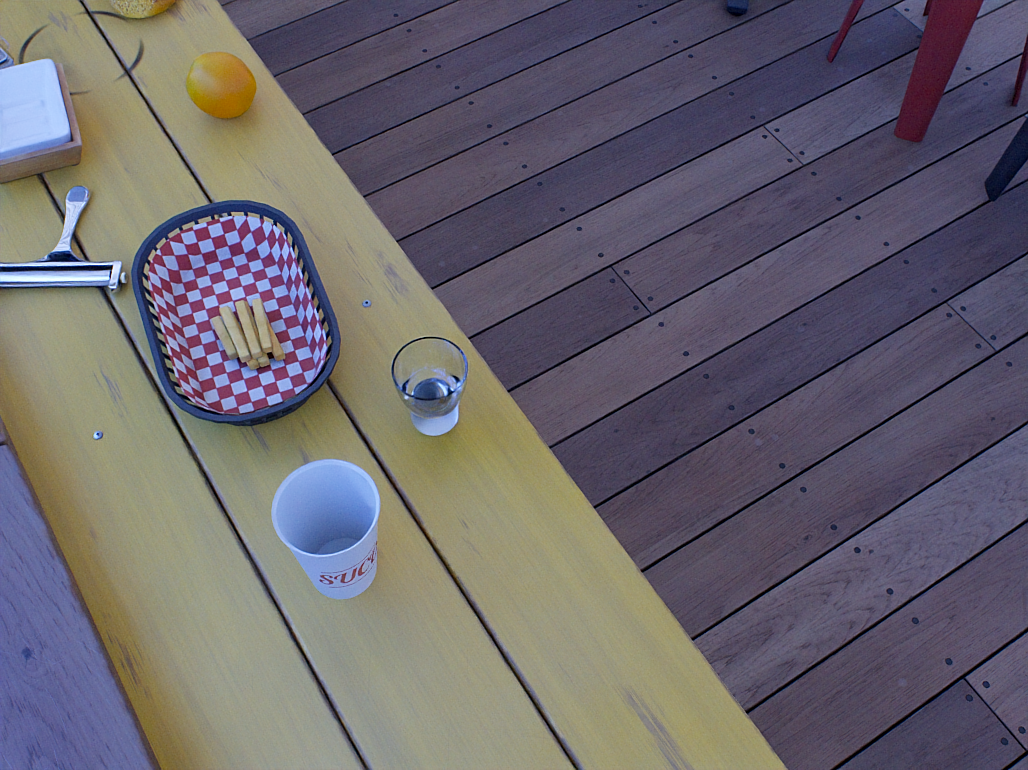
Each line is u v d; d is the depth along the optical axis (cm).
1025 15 272.6
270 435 99.9
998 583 194.8
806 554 197.7
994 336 222.4
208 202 114.4
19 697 82.4
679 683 88.1
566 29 269.7
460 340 105.4
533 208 239.8
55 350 104.7
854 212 239.4
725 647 188.8
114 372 103.4
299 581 92.6
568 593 92.1
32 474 97.8
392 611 91.2
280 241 108.0
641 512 202.0
